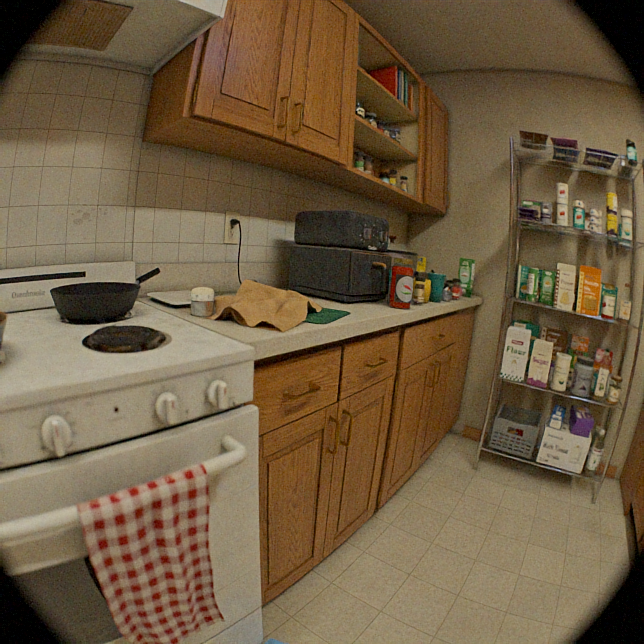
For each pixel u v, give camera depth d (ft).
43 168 2.362
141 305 3.077
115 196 3.097
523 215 5.525
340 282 4.155
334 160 4.187
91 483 1.281
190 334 2.242
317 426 3.119
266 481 2.721
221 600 2.045
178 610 1.480
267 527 2.814
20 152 2.098
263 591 2.871
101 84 2.600
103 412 1.374
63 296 2.067
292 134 3.555
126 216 3.250
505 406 6.791
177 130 2.949
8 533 0.763
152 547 1.373
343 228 4.061
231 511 2.039
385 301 4.747
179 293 3.549
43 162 2.344
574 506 4.609
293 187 5.120
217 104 2.764
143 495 1.319
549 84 5.362
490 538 4.320
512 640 2.432
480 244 7.135
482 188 6.934
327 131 3.992
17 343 1.547
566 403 6.011
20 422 1.024
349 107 4.235
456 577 3.663
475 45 5.456
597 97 4.616
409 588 3.574
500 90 6.204
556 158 5.266
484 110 6.571
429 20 5.046
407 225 8.239
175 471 1.678
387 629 2.962
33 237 2.436
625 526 3.576
